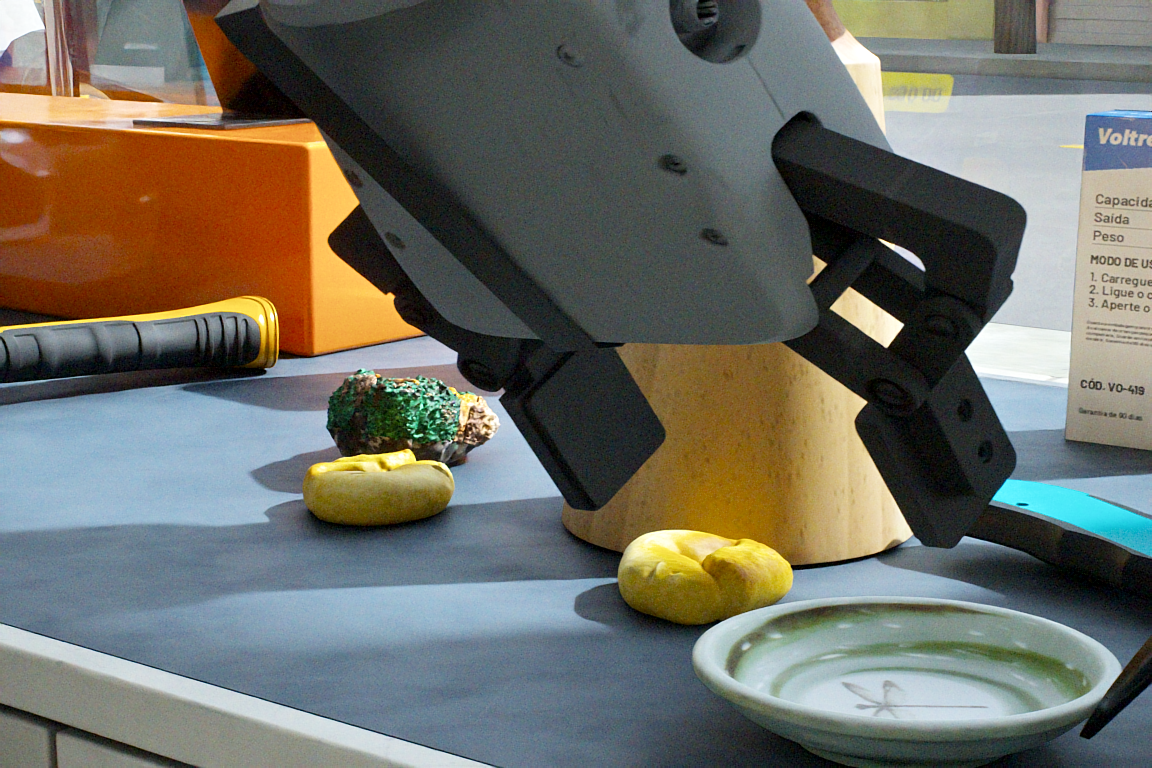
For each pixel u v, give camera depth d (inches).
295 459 31.31
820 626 21.68
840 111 15.88
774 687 20.67
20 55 159.57
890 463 16.72
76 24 144.71
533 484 29.95
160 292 41.09
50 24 144.61
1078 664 20.45
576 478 19.50
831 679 21.03
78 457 31.34
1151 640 18.66
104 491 29.38
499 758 19.76
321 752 20.23
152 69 139.59
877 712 20.13
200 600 24.49
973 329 15.55
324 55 16.23
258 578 25.37
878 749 18.69
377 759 19.82
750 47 15.23
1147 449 32.26
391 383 29.59
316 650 22.77
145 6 136.97
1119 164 31.62
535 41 14.86
